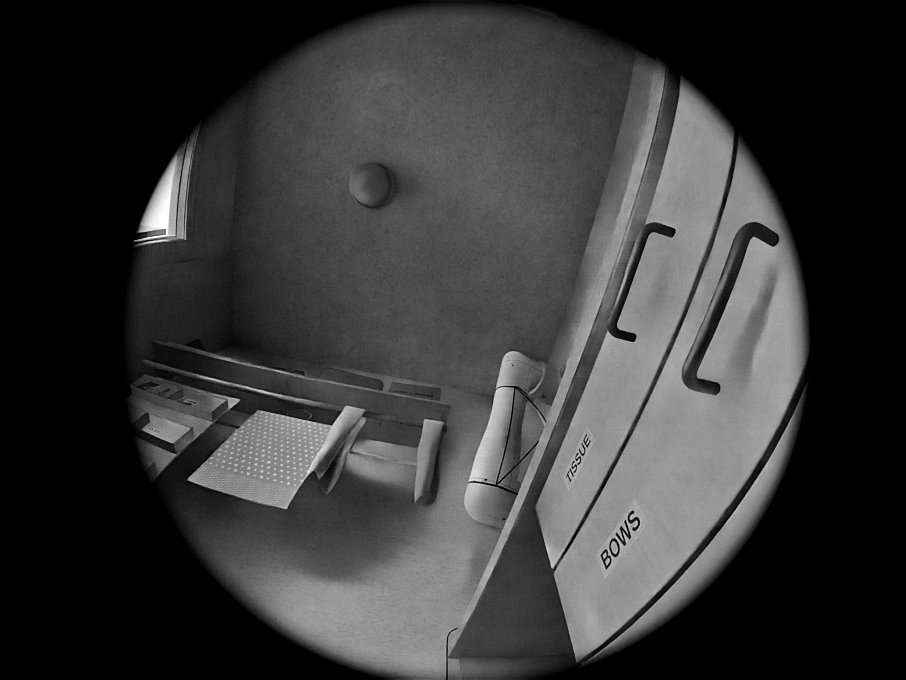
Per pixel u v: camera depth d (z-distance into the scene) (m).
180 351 1.253
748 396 0.170
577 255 1.865
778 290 0.157
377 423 1.401
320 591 0.772
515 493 0.724
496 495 0.708
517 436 0.821
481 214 1.770
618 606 0.227
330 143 1.607
